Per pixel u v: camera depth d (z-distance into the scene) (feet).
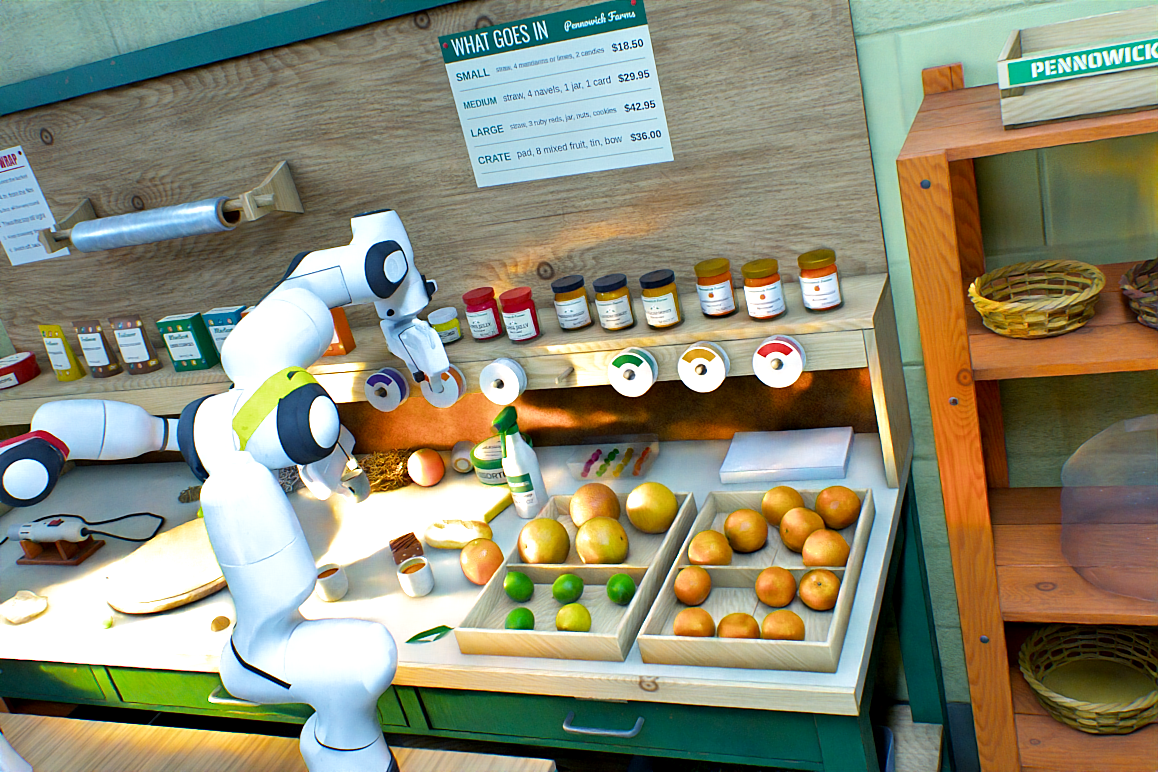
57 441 6.179
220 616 6.647
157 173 8.108
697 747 5.452
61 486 9.609
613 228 6.933
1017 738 6.197
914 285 4.987
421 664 5.775
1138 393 6.233
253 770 5.950
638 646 5.465
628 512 6.329
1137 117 4.453
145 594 7.076
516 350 6.779
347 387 7.425
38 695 7.549
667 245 6.848
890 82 5.986
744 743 5.324
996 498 6.600
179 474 9.182
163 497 8.799
